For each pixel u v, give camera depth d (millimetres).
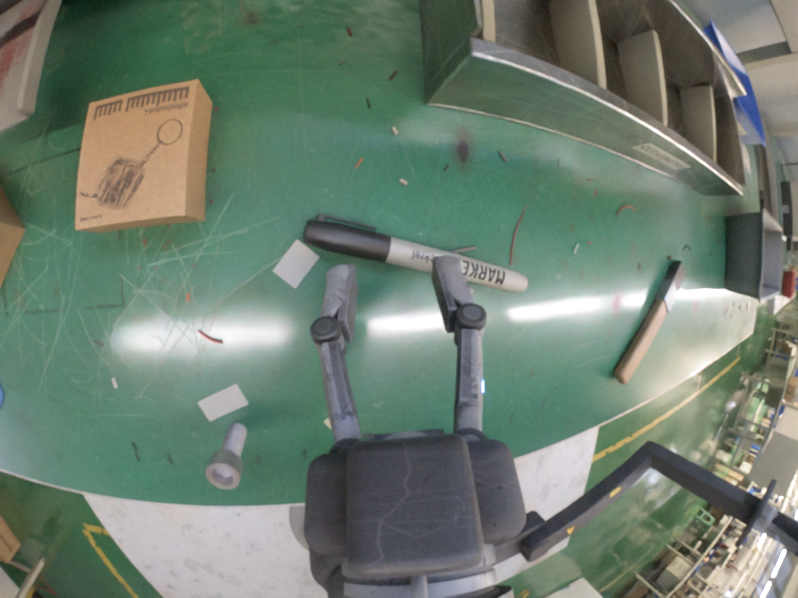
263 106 145
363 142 163
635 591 2893
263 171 151
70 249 121
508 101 155
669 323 276
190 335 152
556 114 163
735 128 204
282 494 179
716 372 2073
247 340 162
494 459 68
